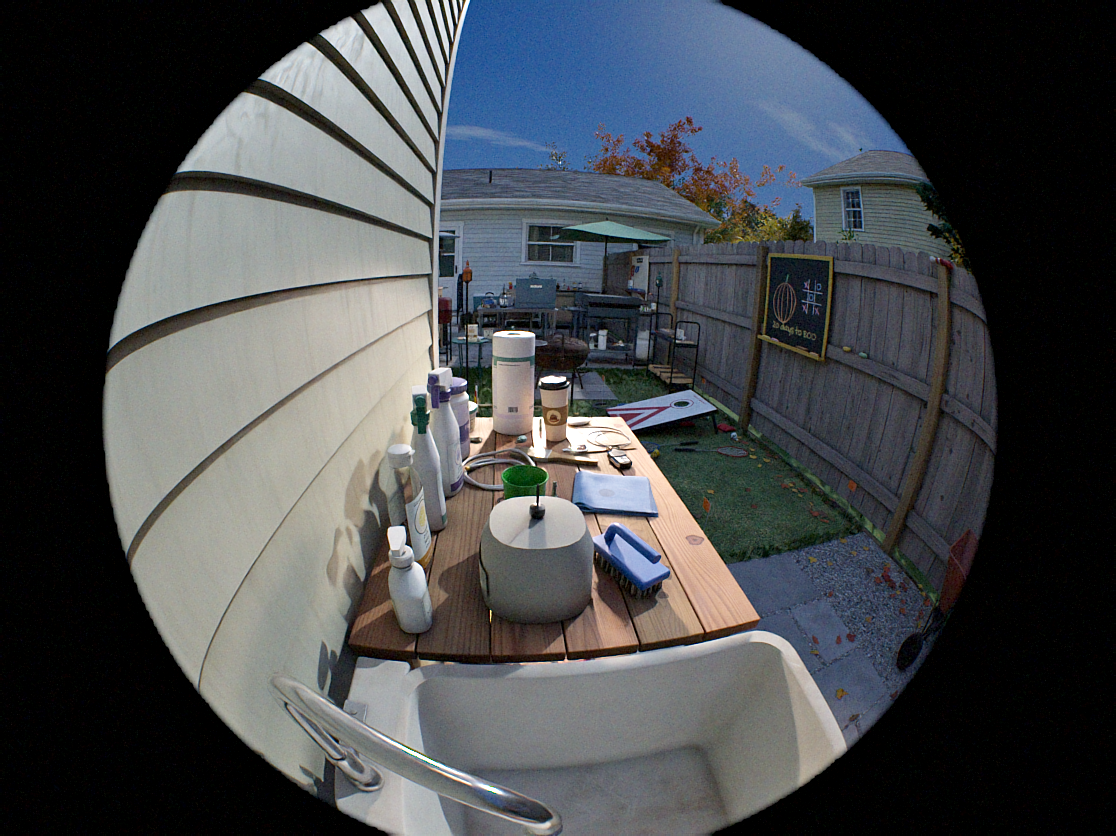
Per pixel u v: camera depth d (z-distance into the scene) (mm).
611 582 625
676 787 460
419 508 591
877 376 1997
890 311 1834
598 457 1071
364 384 662
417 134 817
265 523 320
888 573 1578
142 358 150
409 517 568
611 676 456
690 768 502
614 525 650
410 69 617
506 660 482
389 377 812
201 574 202
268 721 217
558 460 1039
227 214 226
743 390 3721
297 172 324
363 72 388
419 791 290
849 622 1336
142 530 137
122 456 120
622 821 391
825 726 285
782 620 1459
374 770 262
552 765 537
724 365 4253
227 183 211
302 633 364
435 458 704
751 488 2644
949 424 1353
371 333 678
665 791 455
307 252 401
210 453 237
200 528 217
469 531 745
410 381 1032
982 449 986
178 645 126
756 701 460
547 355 4478
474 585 606
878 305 1945
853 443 2289
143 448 150
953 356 1281
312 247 413
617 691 469
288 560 365
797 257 2717
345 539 554
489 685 440
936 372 1404
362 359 659
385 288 770
